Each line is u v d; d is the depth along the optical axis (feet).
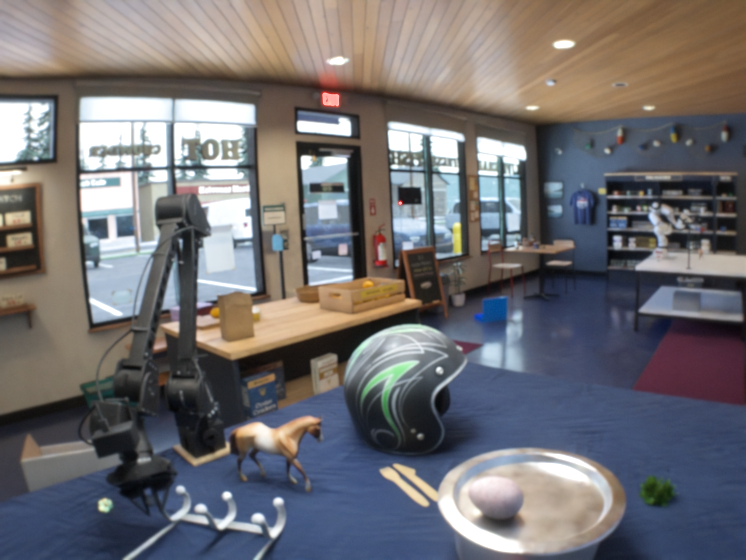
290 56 11.872
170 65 10.886
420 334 3.280
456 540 2.040
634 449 2.908
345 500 2.695
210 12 8.026
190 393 3.052
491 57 13.127
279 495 2.753
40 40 7.185
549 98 19.688
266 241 15.045
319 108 16.225
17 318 9.430
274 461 3.192
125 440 1.905
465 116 23.052
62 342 10.376
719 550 1.784
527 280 27.752
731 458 2.513
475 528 1.807
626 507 2.280
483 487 1.917
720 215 20.997
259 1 7.924
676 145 23.100
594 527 1.680
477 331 17.113
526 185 28.456
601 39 10.790
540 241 30.307
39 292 9.869
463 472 2.280
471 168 23.640
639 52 11.609
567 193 28.498
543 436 3.317
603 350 13.724
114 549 2.060
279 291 15.545
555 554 1.586
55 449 7.576
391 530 2.376
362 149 17.921
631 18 8.965
